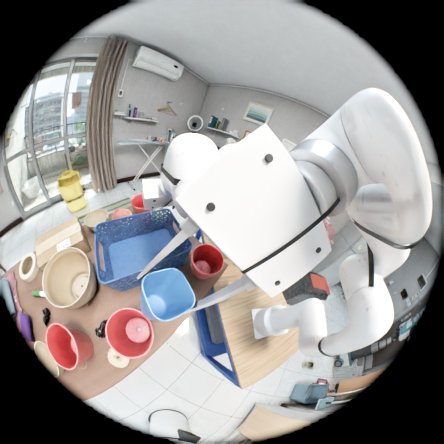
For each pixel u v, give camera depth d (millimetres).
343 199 55
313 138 63
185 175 119
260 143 62
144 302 100
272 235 76
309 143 63
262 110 1443
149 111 1299
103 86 503
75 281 157
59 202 796
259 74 877
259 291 467
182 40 404
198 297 306
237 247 79
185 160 115
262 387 273
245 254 80
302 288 782
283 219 73
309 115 1087
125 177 1716
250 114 1580
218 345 505
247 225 75
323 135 57
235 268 536
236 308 380
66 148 627
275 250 79
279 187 68
